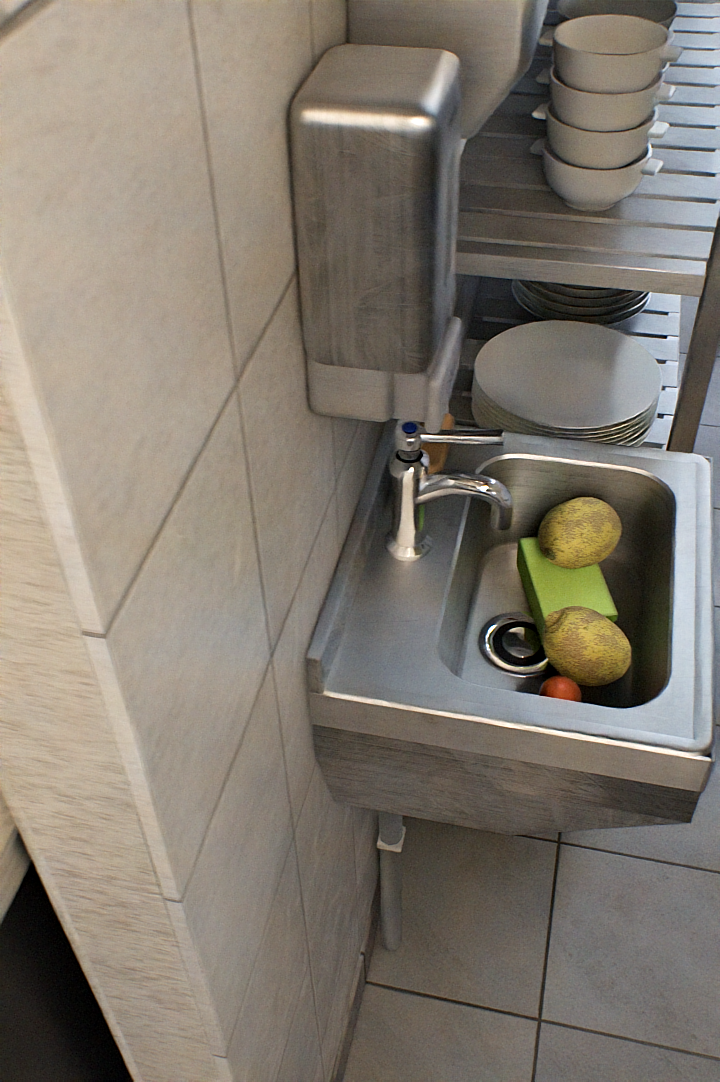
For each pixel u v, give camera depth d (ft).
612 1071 5.033
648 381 5.067
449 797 3.412
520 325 5.413
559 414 4.938
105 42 1.351
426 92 2.075
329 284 2.310
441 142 2.090
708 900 5.630
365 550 3.425
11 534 1.495
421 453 3.309
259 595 2.442
